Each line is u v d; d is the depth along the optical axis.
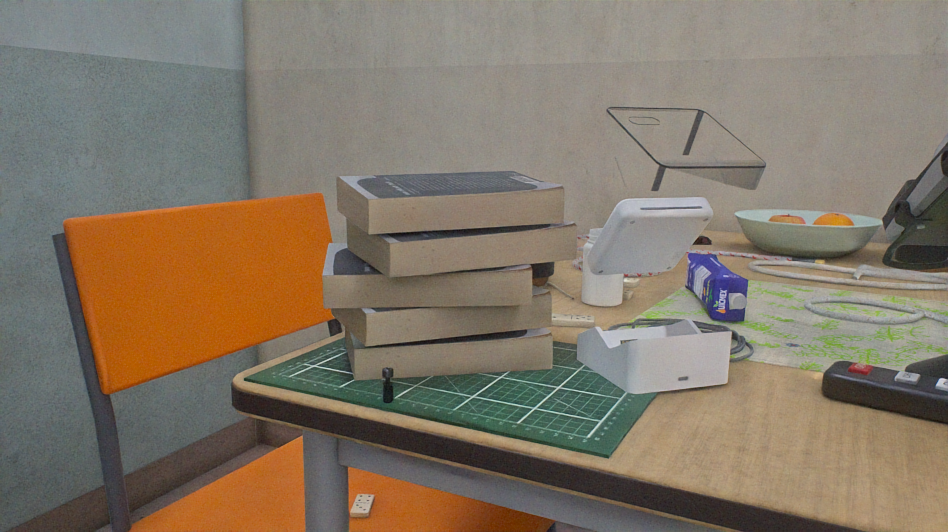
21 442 1.559
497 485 0.550
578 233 1.671
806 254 1.195
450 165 1.786
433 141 1.796
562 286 0.963
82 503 1.697
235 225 1.061
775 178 1.471
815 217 1.345
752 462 0.462
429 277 0.581
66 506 1.662
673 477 0.440
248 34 1.992
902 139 1.365
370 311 0.572
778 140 1.457
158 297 0.939
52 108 1.547
